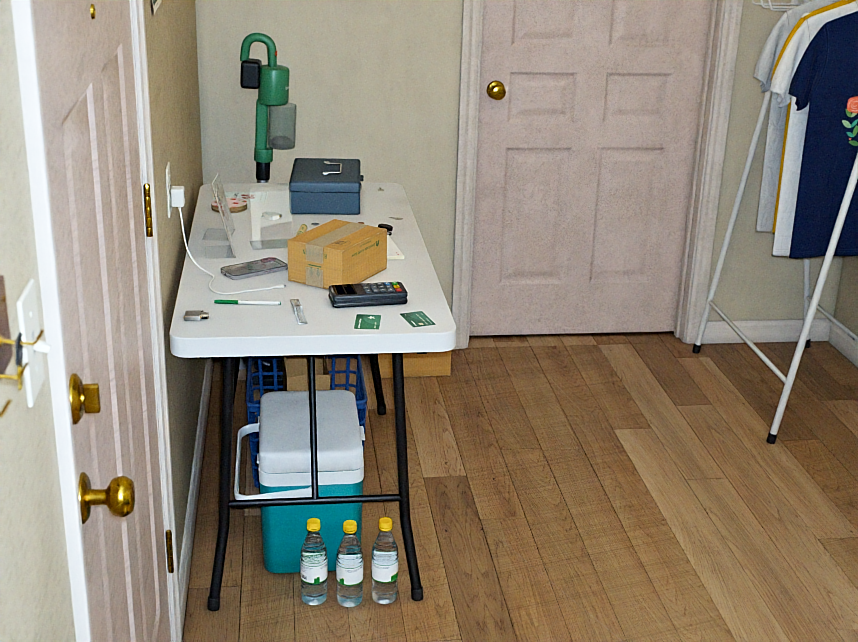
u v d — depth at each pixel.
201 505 3.261
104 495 1.505
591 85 4.123
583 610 2.858
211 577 2.943
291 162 4.009
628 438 3.706
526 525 3.211
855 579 3.014
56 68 1.395
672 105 4.186
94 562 1.598
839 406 3.966
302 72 3.901
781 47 3.579
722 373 4.193
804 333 3.567
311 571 2.807
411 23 3.885
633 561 3.062
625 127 4.195
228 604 2.841
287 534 2.923
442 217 4.148
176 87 3.022
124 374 1.968
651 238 4.374
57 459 1.342
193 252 2.969
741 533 3.203
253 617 2.795
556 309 4.426
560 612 2.848
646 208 4.322
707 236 4.284
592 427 3.770
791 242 3.524
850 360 4.328
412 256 2.988
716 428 3.787
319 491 2.886
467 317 4.302
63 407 1.324
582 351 4.342
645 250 4.388
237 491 2.889
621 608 2.869
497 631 2.771
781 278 4.398
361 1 3.839
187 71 3.404
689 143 4.246
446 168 4.083
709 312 4.301
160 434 2.441
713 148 4.164
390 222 3.253
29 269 1.213
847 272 4.367
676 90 4.167
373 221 3.257
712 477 3.487
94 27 1.693
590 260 4.369
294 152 3.998
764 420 3.851
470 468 3.498
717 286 4.378
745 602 2.907
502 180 4.213
